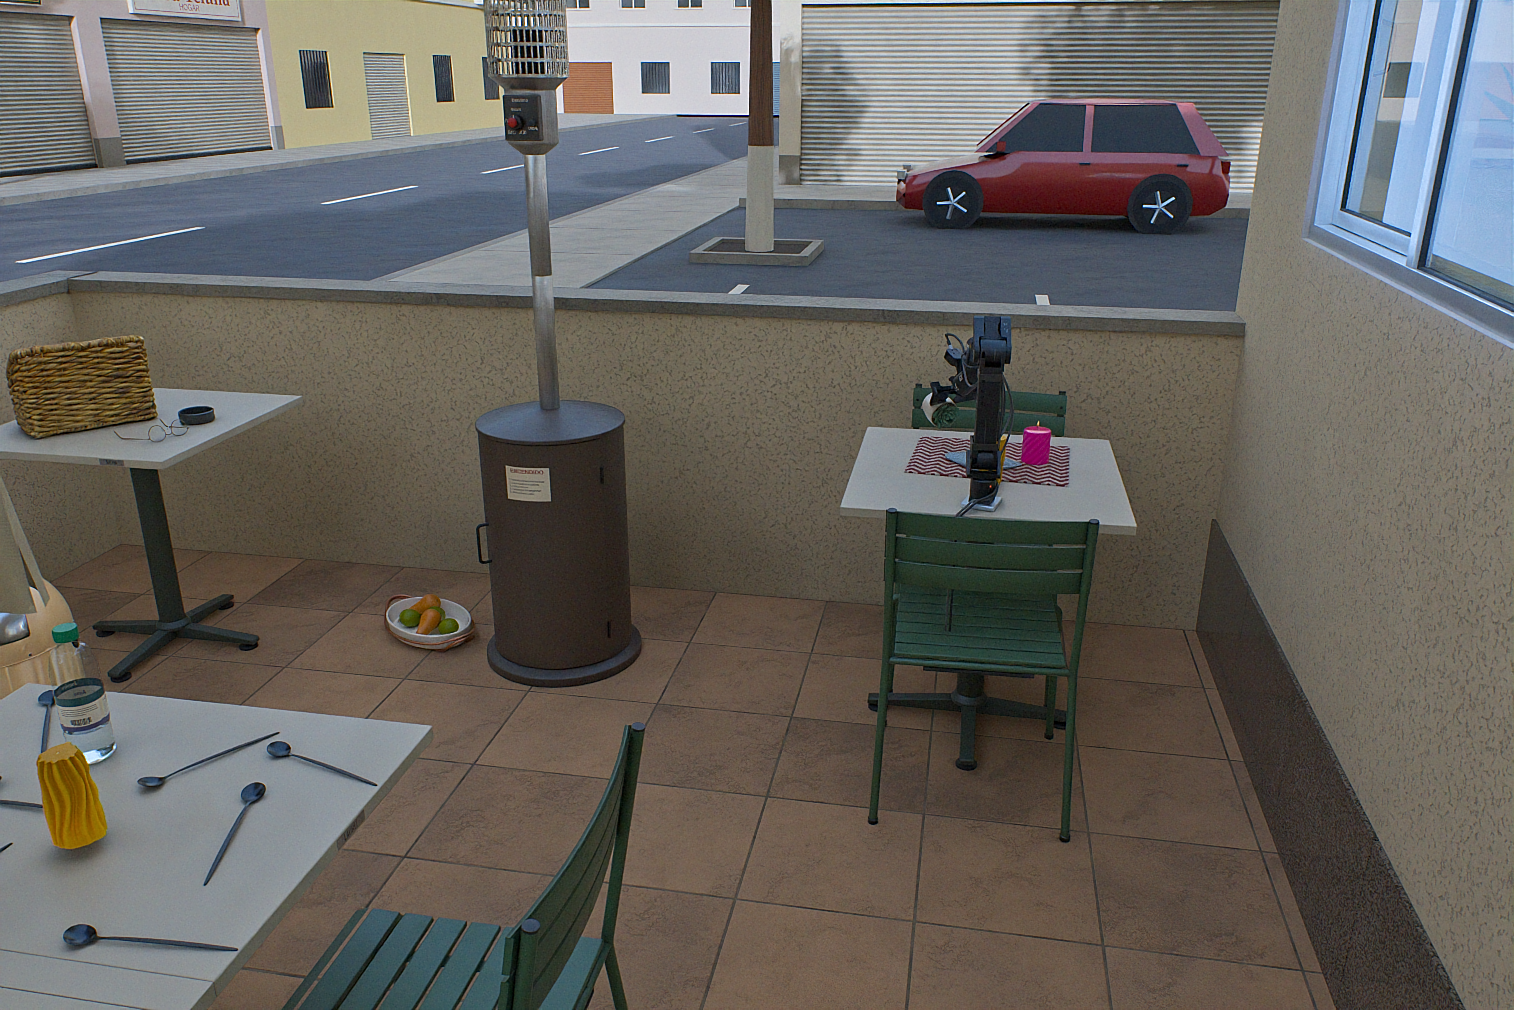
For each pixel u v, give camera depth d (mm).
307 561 4395
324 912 2556
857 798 2964
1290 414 2945
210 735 1840
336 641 3776
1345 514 2473
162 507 3617
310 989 2341
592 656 3526
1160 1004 2309
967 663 2739
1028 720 3324
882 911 2563
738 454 3951
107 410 3427
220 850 1559
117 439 3327
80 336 4267
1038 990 2343
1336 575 2505
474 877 2668
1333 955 2331
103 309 4211
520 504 3329
